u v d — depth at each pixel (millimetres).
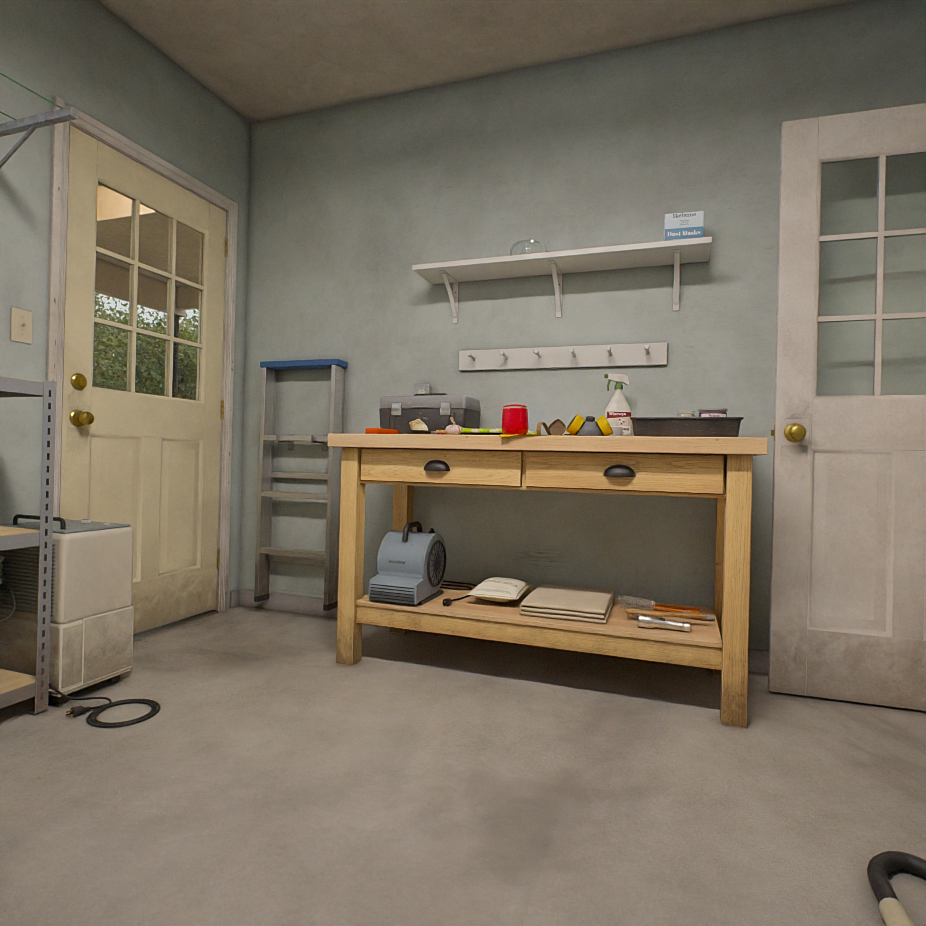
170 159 2647
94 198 2311
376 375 2870
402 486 2686
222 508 2987
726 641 1818
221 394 2974
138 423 2522
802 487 2054
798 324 2063
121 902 1044
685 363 2402
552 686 2099
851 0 2214
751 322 2322
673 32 2400
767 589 2293
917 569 1951
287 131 3057
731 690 1812
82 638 1886
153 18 2394
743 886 1122
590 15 2320
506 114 2665
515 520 2631
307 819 1296
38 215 2112
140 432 2532
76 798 1353
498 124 2677
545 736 1715
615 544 2486
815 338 2050
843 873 1165
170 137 2645
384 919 1021
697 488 1861
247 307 3129
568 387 2559
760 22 2323
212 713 1813
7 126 1831
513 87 2656
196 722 1750
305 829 1261
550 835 1261
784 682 2065
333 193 2961
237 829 1256
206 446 2887
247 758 1550
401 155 2838
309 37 2480
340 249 2944
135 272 2500
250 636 2590
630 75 2486
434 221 2777
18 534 1714
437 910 1044
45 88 2125
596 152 2530
